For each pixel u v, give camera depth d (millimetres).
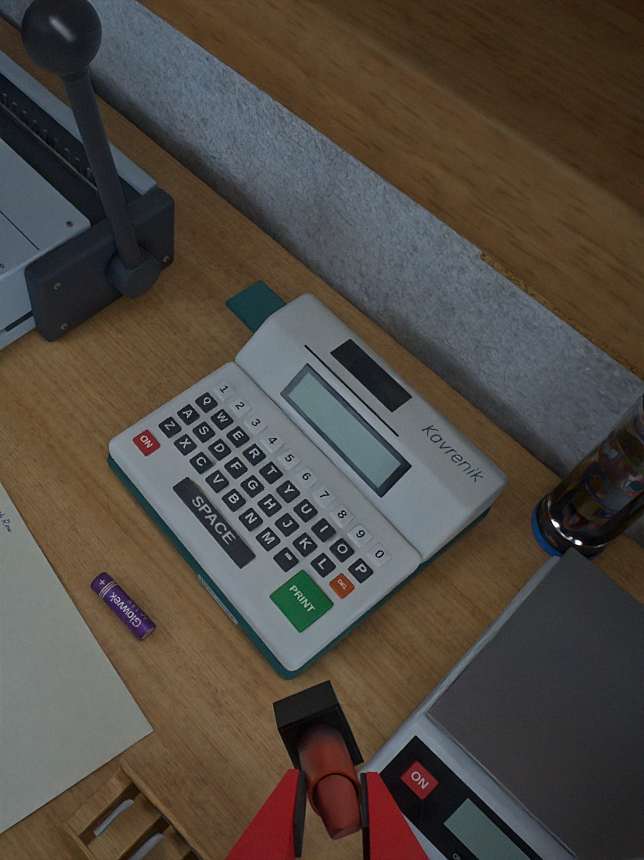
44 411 639
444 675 532
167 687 530
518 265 137
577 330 529
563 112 127
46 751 505
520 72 132
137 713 519
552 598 520
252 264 716
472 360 640
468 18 139
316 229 704
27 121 694
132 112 835
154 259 639
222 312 689
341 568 530
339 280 719
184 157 806
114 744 509
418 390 648
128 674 534
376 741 511
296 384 589
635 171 120
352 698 525
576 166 120
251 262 717
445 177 139
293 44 149
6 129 701
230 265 716
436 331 655
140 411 639
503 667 497
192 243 729
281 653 504
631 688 489
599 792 458
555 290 133
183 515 550
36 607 554
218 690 528
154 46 739
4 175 660
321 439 578
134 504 598
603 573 528
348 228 670
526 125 125
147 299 696
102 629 550
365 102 143
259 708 522
